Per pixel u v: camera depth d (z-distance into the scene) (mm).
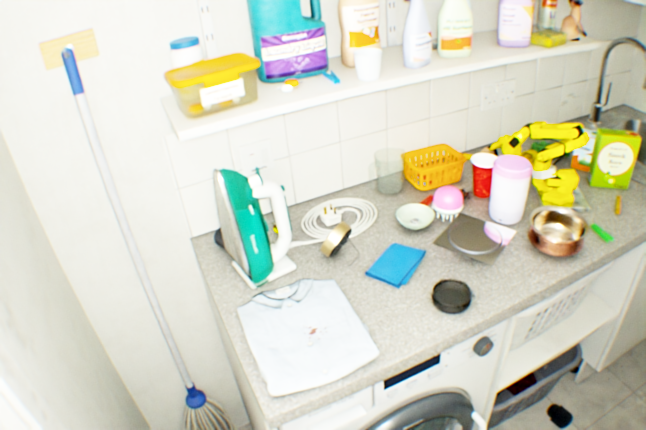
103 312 1272
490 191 1302
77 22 889
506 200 1156
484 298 995
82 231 1129
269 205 1328
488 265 1079
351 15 1001
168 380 1507
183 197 1202
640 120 1681
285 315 996
